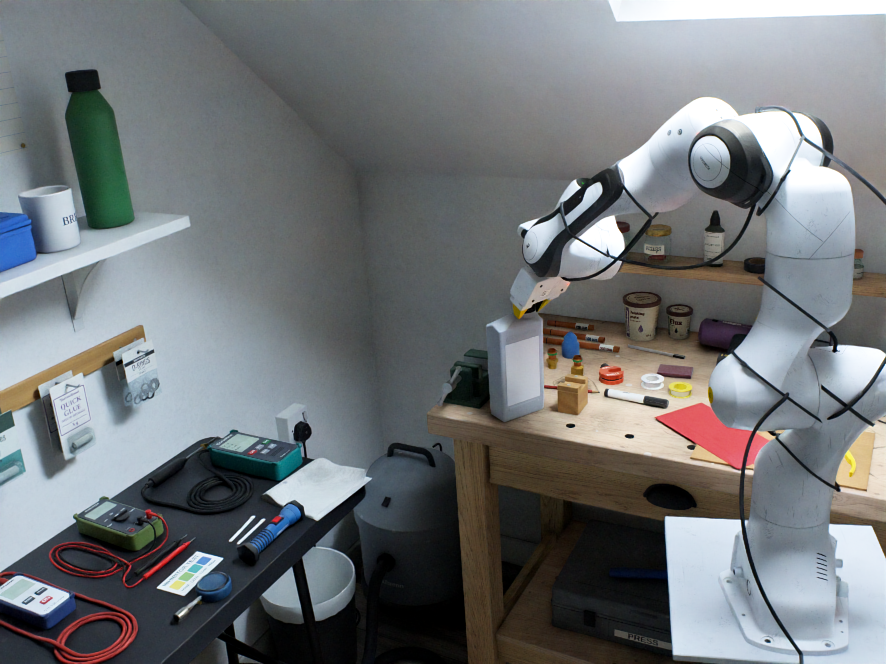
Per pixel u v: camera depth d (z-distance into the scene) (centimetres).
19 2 148.0
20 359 157.1
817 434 119.2
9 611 144.3
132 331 178.2
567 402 177.8
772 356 114.4
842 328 197.6
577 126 188.9
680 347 206.0
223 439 190.0
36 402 161.2
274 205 215.2
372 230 249.3
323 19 173.1
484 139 206.1
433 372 257.3
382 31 172.0
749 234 199.9
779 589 120.9
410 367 260.7
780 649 119.2
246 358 212.9
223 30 187.2
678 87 164.6
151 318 184.0
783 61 148.7
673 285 213.0
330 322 242.7
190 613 143.4
